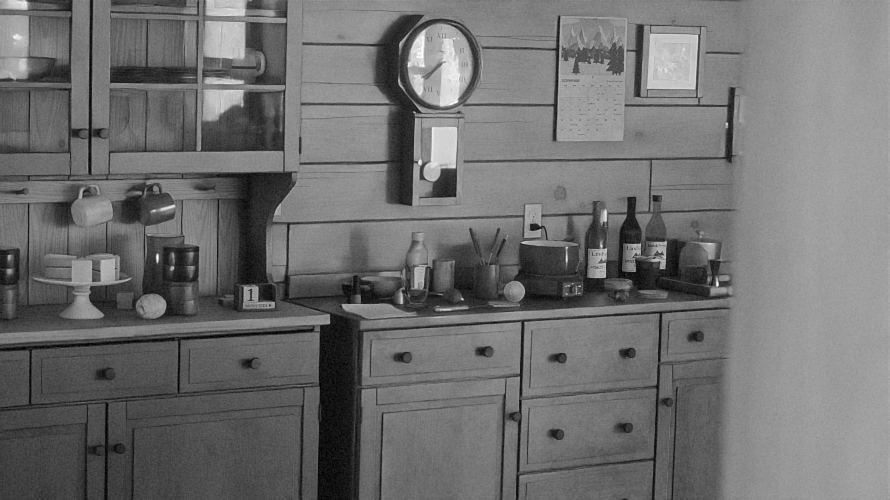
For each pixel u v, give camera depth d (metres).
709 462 6.785
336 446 6.158
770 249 0.789
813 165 0.760
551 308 6.351
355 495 6.088
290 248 6.395
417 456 6.168
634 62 7.026
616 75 6.977
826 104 0.753
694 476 6.758
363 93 6.472
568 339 6.413
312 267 6.445
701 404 6.739
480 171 6.740
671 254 7.207
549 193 6.898
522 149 6.820
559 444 6.440
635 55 7.025
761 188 0.799
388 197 6.564
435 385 6.171
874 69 0.730
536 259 6.532
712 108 7.232
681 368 6.673
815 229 0.760
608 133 6.984
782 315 0.778
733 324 0.828
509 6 6.728
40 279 5.645
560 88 6.859
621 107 7.002
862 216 0.738
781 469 0.781
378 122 6.514
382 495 6.118
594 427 6.507
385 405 6.094
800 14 0.764
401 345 6.087
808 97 0.761
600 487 6.547
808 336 0.765
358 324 5.988
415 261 6.403
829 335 0.755
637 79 7.041
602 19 6.922
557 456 6.441
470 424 6.258
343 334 6.097
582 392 6.495
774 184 0.786
